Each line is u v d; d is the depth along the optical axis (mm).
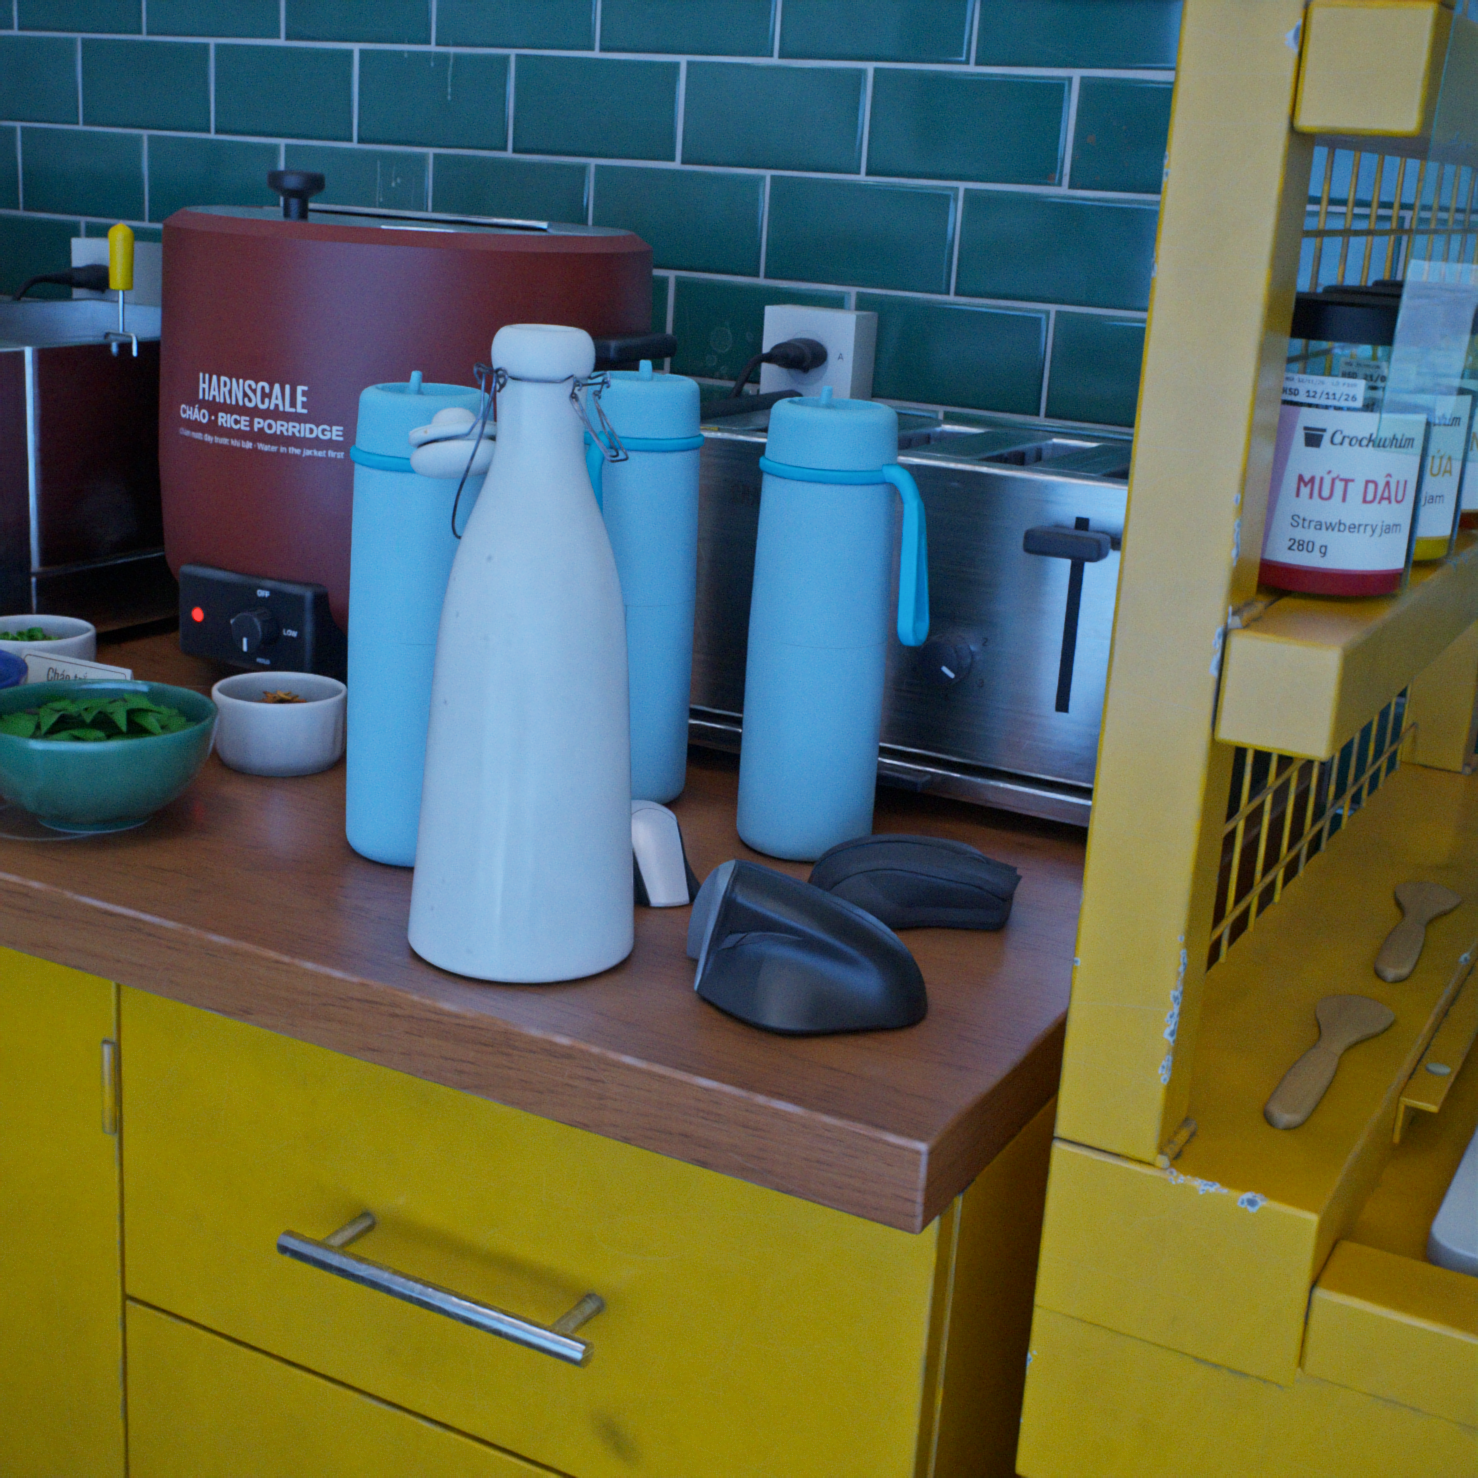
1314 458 743
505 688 910
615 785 943
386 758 1061
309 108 1711
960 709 1200
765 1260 890
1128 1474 791
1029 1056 907
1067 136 1411
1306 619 727
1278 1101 804
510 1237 957
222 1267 1056
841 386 1487
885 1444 879
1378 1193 837
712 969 932
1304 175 689
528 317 1268
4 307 1678
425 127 1659
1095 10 1383
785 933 913
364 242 1232
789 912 912
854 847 1051
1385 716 1386
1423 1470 733
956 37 1433
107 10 1792
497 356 902
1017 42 1413
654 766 1188
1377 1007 911
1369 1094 832
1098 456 1234
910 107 1459
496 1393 982
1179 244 685
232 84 1744
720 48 1521
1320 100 654
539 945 934
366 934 989
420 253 1234
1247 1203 743
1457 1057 897
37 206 1878
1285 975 952
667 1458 939
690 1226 905
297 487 1273
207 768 1228
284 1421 1057
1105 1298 779
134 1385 1109
